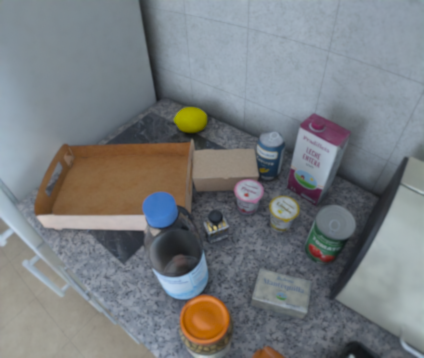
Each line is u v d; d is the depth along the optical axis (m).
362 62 0.530
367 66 0.528
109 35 0.733
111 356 1.234
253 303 0.515
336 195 0.691
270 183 0.723
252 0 0.591
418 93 0.494
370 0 0.451
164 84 0.981
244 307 0.526
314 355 0.461
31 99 0.643
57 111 0.717
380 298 0.449
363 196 0.686
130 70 0.850
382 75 0.519
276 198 0.615
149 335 0.495
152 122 0.900
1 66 0.554
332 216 0.526
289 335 0.487
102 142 0.849
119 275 0.574
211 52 0.763
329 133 0.551
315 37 0.560
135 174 0.747
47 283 0.999
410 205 0.449
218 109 0.891
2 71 0.560
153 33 0.852
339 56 0.553
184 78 0.898
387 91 0.532
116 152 0.785
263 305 0.508
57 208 0.681
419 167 0.496
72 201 0.694
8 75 0.574
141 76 0.897
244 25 0.646
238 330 0.498
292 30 0.581
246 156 0.707
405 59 0.473
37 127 0.689
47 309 1.377
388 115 0.561
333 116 0.652
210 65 0.796
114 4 0.697
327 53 0.565
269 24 0.606
